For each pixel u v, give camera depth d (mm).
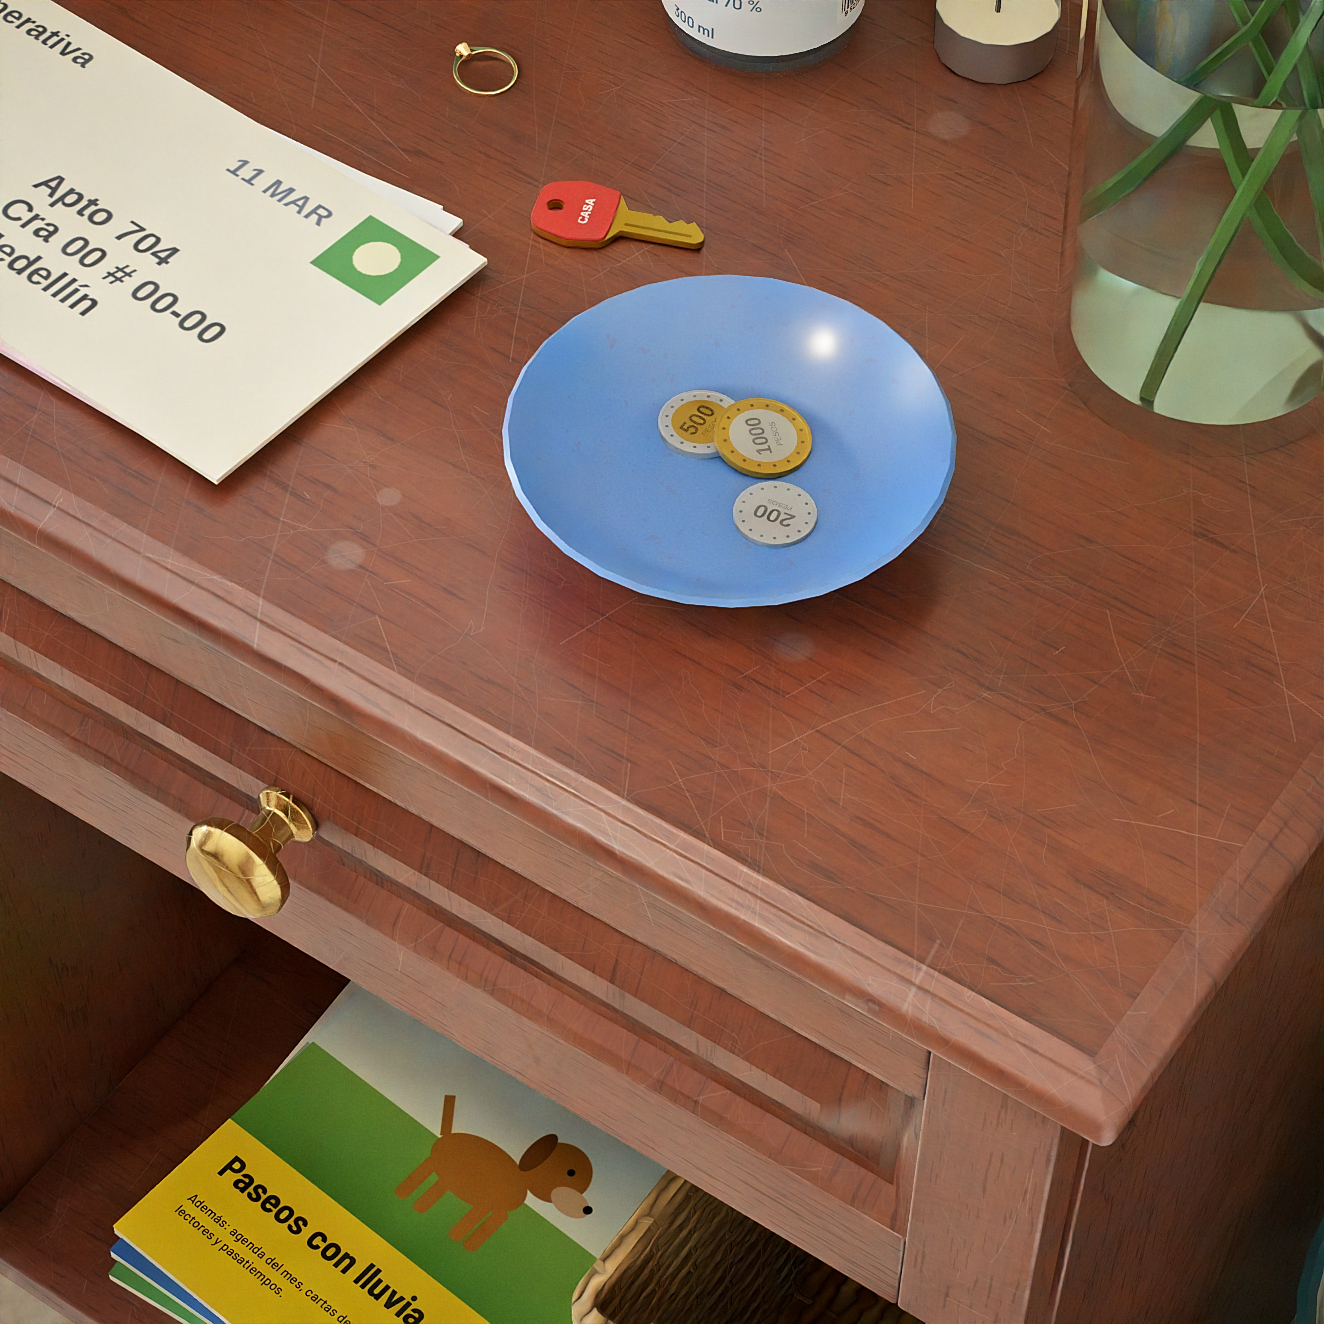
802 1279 1439
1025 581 880
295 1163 1464
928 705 853
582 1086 965
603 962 914
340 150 983
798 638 867
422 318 940
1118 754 844
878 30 1020
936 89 1003
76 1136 1489
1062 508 897
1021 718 851
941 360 931
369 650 863
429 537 888
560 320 940
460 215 966
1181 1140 981
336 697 861
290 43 1013
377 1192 1455
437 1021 993
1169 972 804
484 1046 985
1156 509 897
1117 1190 927
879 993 804
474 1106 1483
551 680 857
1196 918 813
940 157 984
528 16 1023
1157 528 893
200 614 877
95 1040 1467
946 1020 798
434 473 902
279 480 900
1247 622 872
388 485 900
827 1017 857
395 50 1012
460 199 971
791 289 914
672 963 902
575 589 877
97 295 935
